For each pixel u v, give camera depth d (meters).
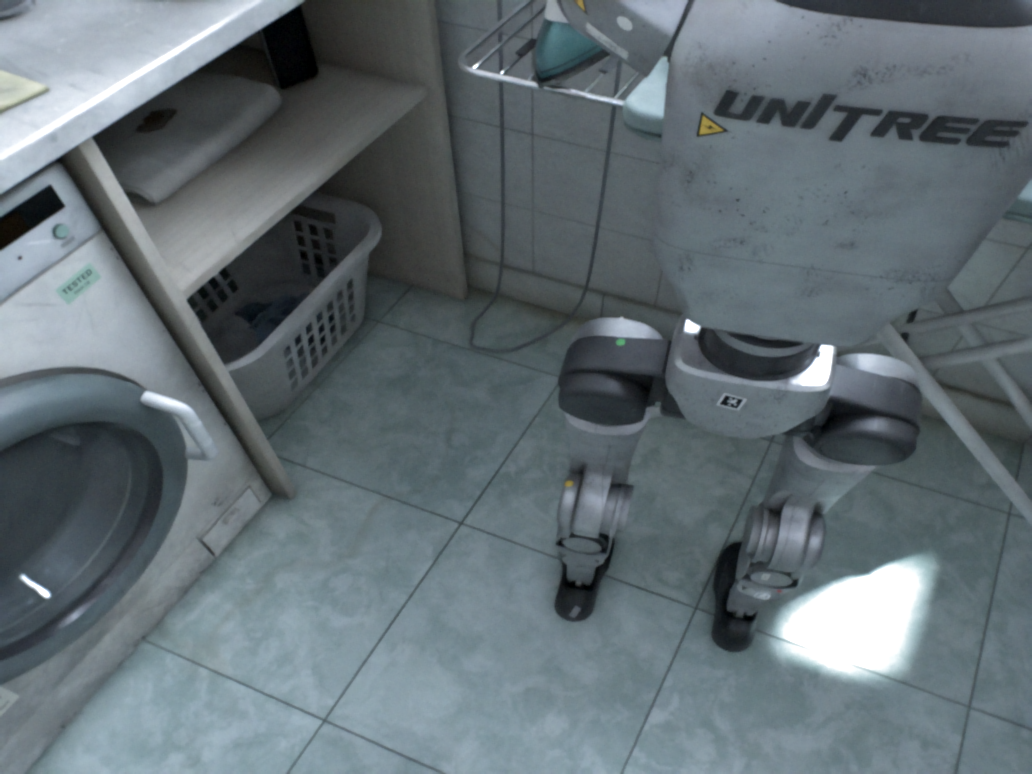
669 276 0.595
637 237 1.502
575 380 0.786
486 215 1.613
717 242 0.545
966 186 0.466
